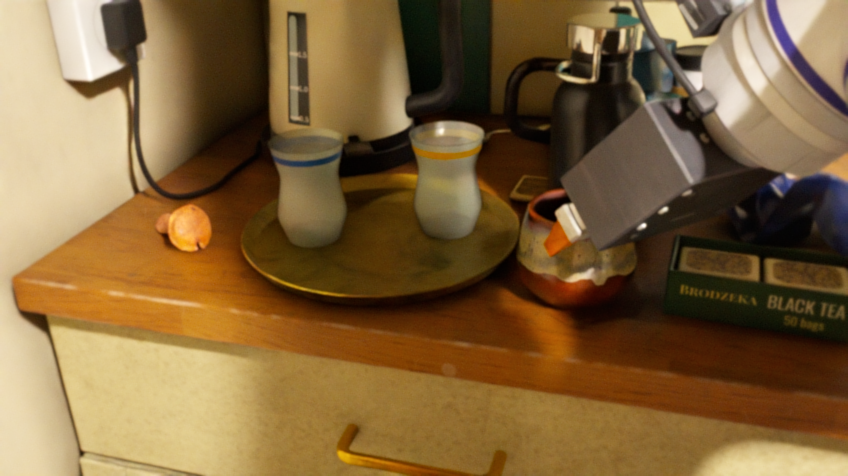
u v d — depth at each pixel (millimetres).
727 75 437
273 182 837
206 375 680
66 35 699
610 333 576
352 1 795
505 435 618
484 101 1009
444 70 843
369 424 652
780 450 557
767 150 436
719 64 443
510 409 606
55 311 669
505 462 621
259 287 645
